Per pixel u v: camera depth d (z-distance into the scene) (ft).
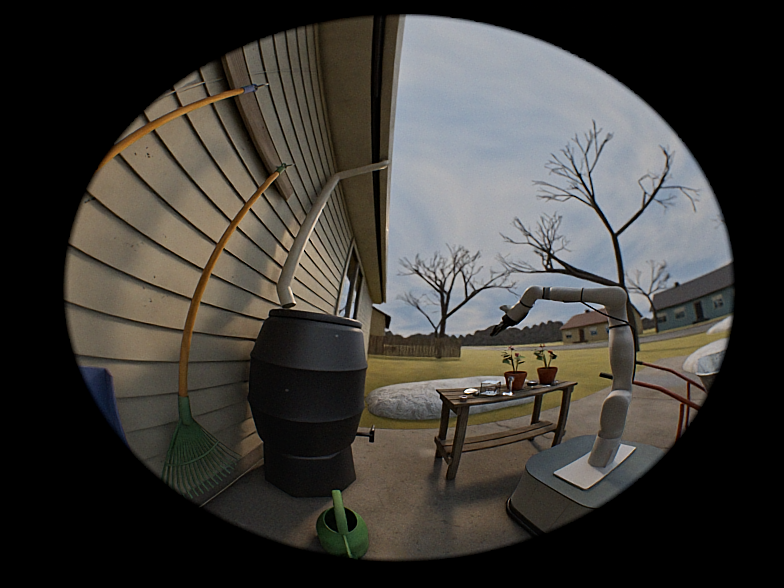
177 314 0.992
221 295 1.599
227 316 1.707
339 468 1.384
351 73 1.436
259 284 2.340
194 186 0.901
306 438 1.302
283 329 1.782
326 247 4.988
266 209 2.156
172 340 0.899
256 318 2.309
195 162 0.759
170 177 0.601
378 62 1.206
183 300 1.077
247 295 2.093
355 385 1.928
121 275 0.429
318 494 0.943
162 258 0.804
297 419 1.341
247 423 1.588
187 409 0.664
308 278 4.115
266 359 1.575
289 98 1.262
